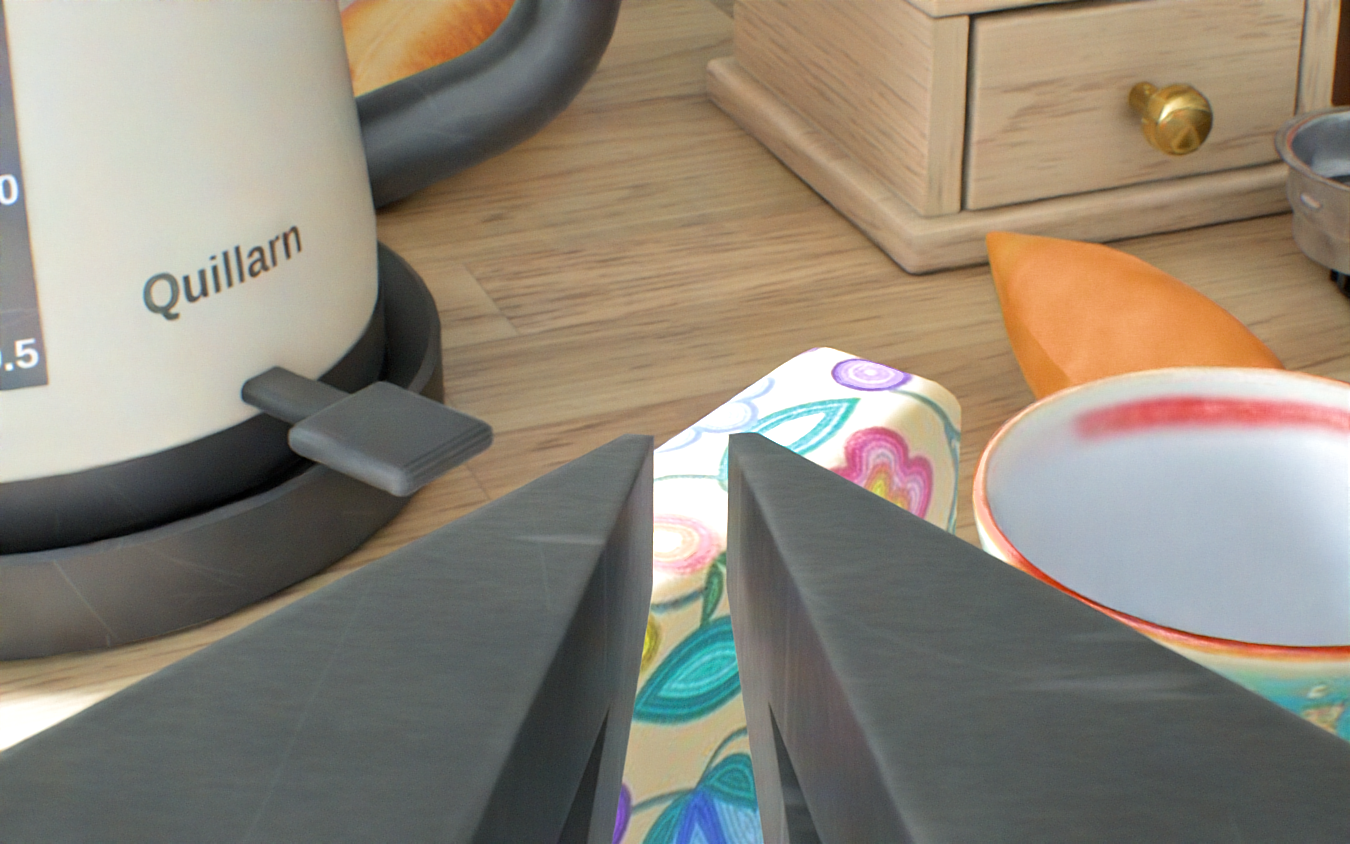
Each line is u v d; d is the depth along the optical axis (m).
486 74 0.564
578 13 0.561
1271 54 0.655
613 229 0.664
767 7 0.704
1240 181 0.664
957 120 0.631
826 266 0.645
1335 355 0.604
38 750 0.095
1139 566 0.445
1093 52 0.635
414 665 0.106
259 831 0.089
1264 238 0.661
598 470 0.136
